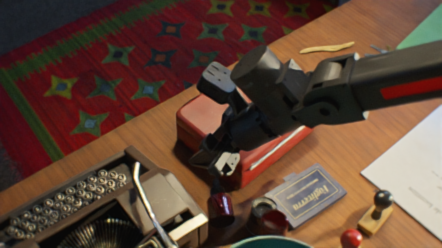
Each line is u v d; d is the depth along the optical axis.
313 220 0.855
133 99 2.039
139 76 2.121
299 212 0.848
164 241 0.683
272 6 2.437
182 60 2.186
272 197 0.865
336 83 0.628
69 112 1.990
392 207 0.873
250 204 0.873
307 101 0.662
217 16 2.379
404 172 0.916
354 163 0.931
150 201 0.757
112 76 2.119
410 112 1.014
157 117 0.992
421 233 0.840
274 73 0.678
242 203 0.874
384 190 0.808
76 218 0.737
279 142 0.889
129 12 2.388
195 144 0.907
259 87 0.679
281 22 2.362
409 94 0.601
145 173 0.798
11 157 1.845
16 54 2.197
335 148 0.953
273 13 2.403
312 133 0.975
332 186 0.881
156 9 2.403
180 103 1.016
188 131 0.901
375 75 0.607
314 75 0.672
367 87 0.616
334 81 0.633
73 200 0.796
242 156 0.846
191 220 0.760
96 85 2.084
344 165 0.928
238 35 2.296
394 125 0.991
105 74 2.125
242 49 2.237
